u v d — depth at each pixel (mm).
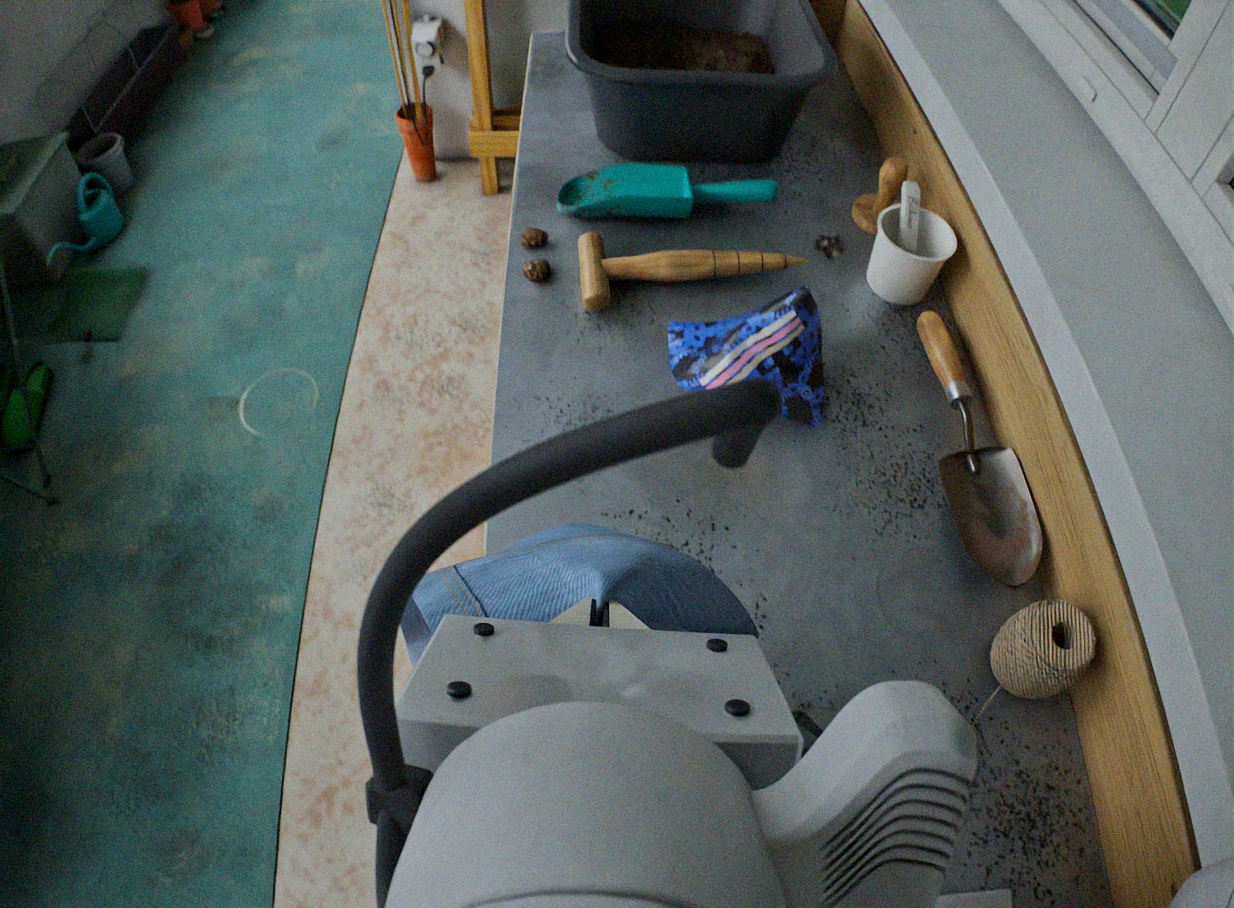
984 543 598
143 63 2487
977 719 528
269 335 1795
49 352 1742
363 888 1149
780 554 602
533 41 1027
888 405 689
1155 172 584
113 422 1632
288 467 1592
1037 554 573
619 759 124
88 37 2162
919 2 826
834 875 129
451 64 1921
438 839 112
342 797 1233
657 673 190
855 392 695
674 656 202
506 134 1936
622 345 712
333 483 1583
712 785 127
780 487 636
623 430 105
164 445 1605
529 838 104
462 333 1825
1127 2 608
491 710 163
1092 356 519
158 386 1696
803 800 134
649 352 708
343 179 2138
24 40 1823
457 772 131
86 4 2109
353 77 2469
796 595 583
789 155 894
